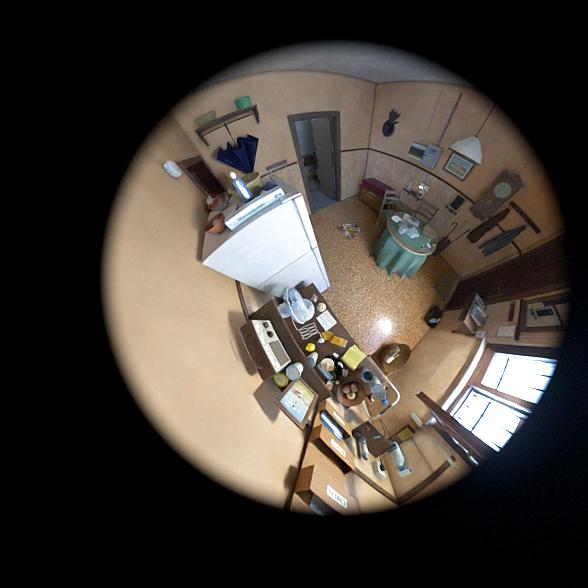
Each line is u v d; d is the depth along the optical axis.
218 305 0.372
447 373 0.679
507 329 0.429
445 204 1.410
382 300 1.800
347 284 1.932
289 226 0.537
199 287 0.310
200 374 0.155
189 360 0.150
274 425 0.213
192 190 0.402
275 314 0.547
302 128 2.083
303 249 0.759
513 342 0.327
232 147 0.721
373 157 1.896
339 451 0.215
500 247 0.852
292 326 0.912
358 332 1.632
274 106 0.593
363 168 2.259
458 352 0.762
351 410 0.678
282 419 0.255
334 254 2.167
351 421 0.541
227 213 0.426
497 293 0.753
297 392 0.341
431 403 0.365
